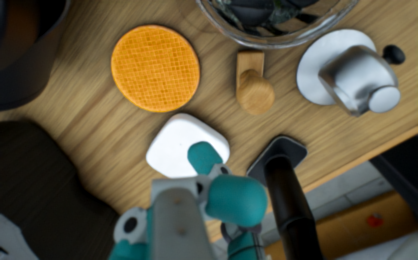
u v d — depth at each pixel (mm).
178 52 194
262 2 137
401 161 472
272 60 200
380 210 1271
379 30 185
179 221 55
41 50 139
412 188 449
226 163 263
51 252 227
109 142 254
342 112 223
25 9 113
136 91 214
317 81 200
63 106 233
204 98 222
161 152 233
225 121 234
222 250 1608
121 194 297
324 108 222
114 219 306
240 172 269
